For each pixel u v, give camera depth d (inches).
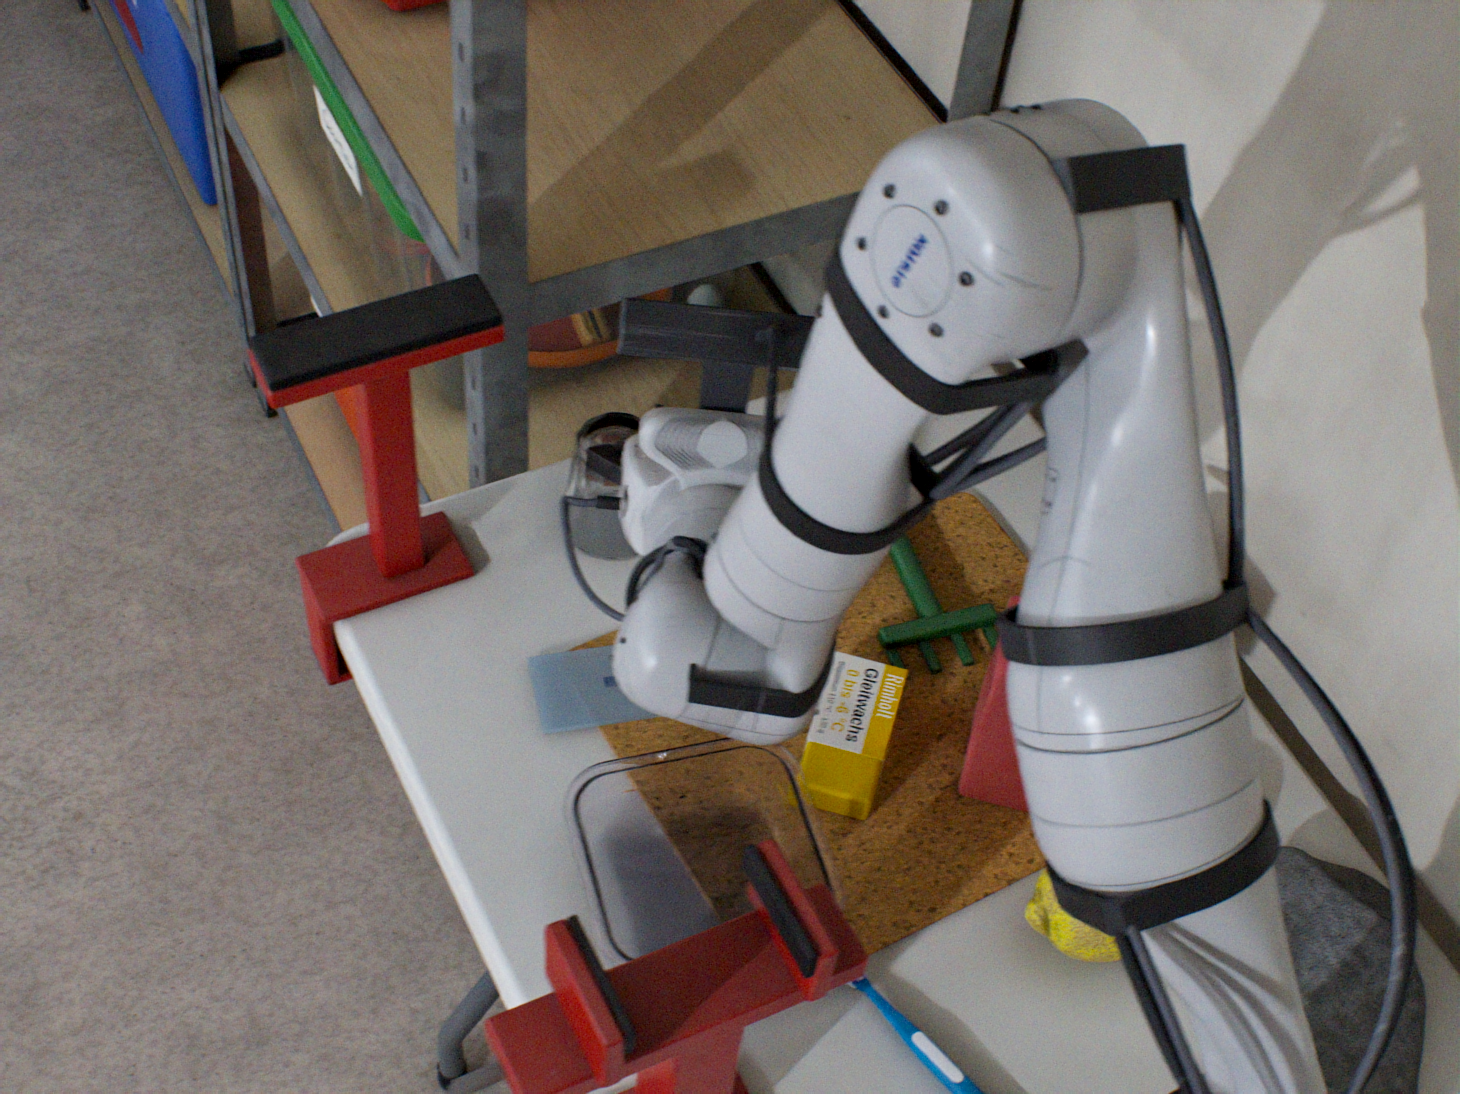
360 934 79.18
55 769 82.94
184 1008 76.56
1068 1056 45.95
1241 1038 30.69
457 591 53.30
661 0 61.63
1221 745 28.96
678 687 36.83
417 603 52.96
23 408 95.58
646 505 44.48
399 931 79.40
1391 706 48.77
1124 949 29.11
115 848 80.79
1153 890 29.02
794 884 37.47
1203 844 28.97
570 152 56.70
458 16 46.10
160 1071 74.84
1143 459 29.11
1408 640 47.33
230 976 77.58
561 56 59.49
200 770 83.46
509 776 49.75
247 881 80.30
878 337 28.66
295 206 76.25
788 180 56.59
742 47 60.39
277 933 78.93
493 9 45.39
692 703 37.06
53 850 80.50
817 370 30.50
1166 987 47.25
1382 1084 45.44
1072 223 27.07
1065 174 27.04
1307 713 52.27
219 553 90.83
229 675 86.62
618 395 71.10
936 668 52.31
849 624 53.33
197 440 95.06
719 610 35.36
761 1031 45.84
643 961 38.46
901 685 50.85
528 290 53.24
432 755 49.98
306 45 66.04
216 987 77.24
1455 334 42.44
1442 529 44.90
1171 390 28.91
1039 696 29.31
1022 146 27.19
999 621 30.22
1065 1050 46.04
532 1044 37.19
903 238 27.66
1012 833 49.53
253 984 77.44
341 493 88.57
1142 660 28.55
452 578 53.23
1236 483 29.46
